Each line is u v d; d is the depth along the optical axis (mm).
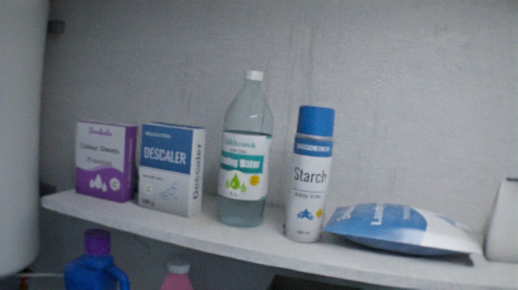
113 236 1023
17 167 822
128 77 963
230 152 691
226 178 699
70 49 1016
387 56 777
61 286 1113
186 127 742
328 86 820
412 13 751
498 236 588
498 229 588
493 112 719
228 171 696
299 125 652
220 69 888
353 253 624
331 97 820
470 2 710
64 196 769
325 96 824
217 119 901
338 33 803
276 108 858
